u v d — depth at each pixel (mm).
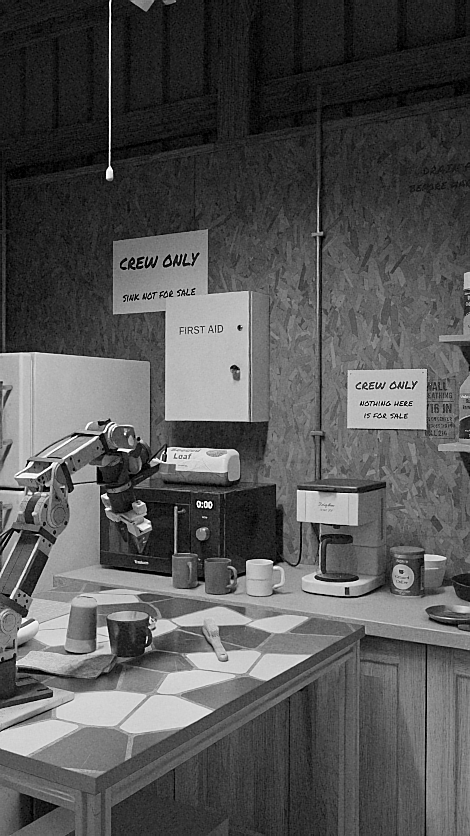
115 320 3424
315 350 2943
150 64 3497
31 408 2753
